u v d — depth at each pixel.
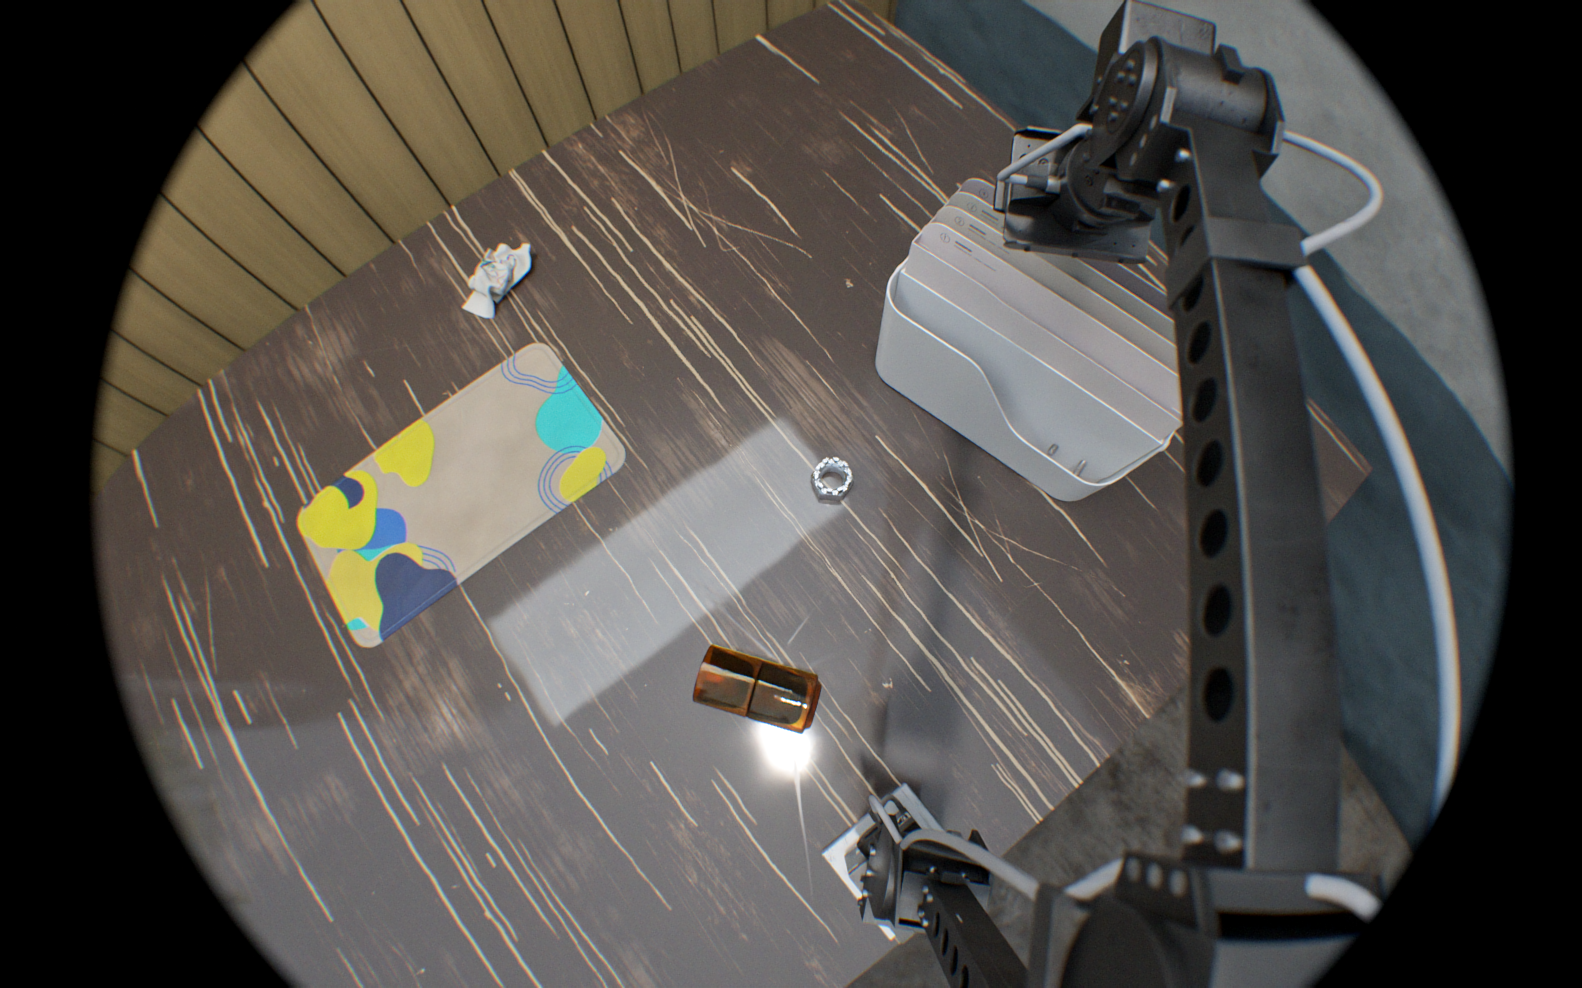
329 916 0.611
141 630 0.699
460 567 0.726
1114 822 1.472
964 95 0.939
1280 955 0.119
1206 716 0.181
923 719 0.681
